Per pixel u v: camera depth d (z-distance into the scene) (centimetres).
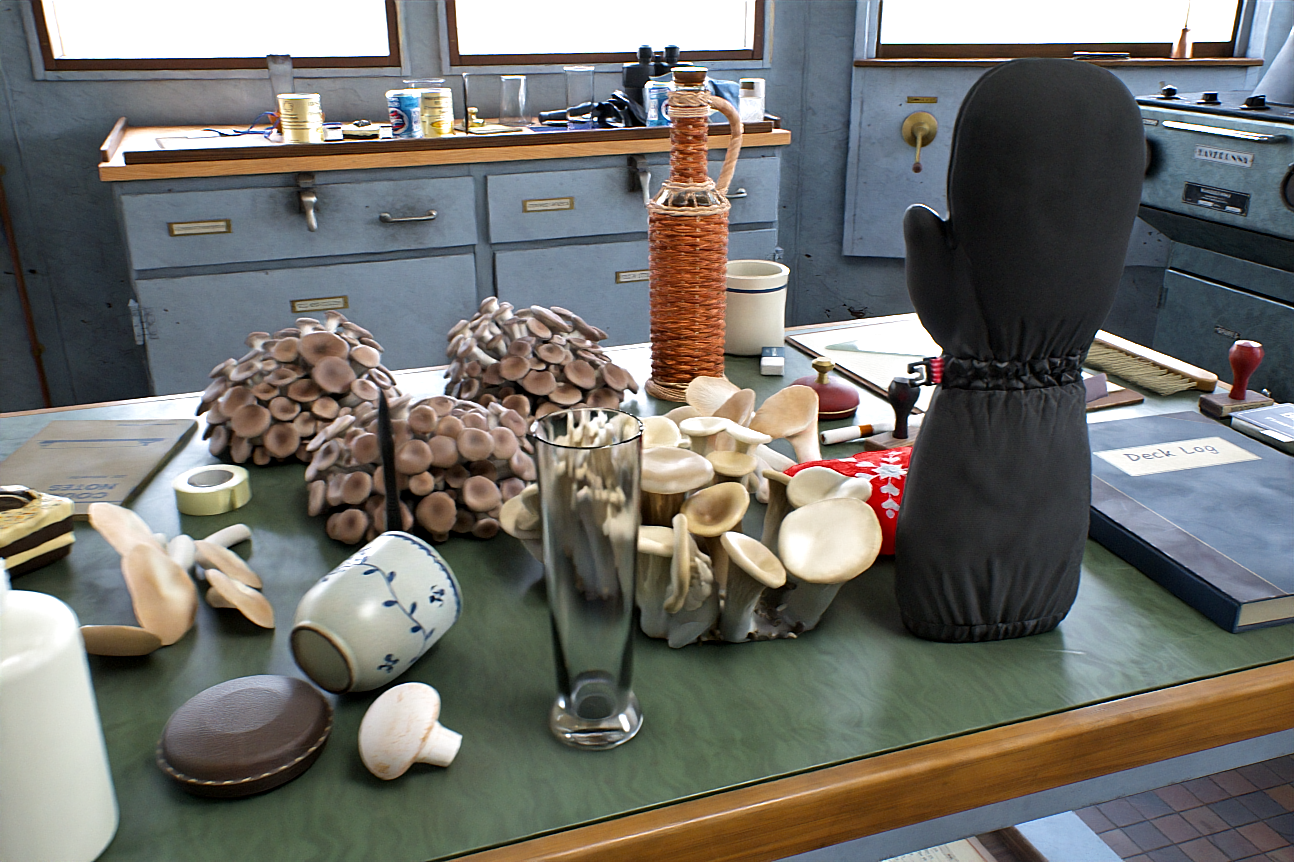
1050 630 72.1
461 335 105.3
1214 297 254.0
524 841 55.0
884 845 69.6
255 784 57.4
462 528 83.9
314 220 234.4
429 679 67.5
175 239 231.9
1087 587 77.1
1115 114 59.3
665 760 60.4
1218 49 282.9
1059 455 66.5
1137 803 184.6
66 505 81.1
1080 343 64.4
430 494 81.9
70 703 51.1
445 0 283.2
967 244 61.7
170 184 229.7
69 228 286.5
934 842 70.9
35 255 287.1
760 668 68.3
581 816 56.5
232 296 239.3
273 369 98.5
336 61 283.4
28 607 51.0
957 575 68.4
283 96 241.7
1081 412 66.6
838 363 120.0
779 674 67.7
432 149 242.2
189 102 281.2
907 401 95.8
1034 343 63.5
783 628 71.4
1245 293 246.2
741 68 302.5
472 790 58.3
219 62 278.7
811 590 70.5
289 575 79.3
